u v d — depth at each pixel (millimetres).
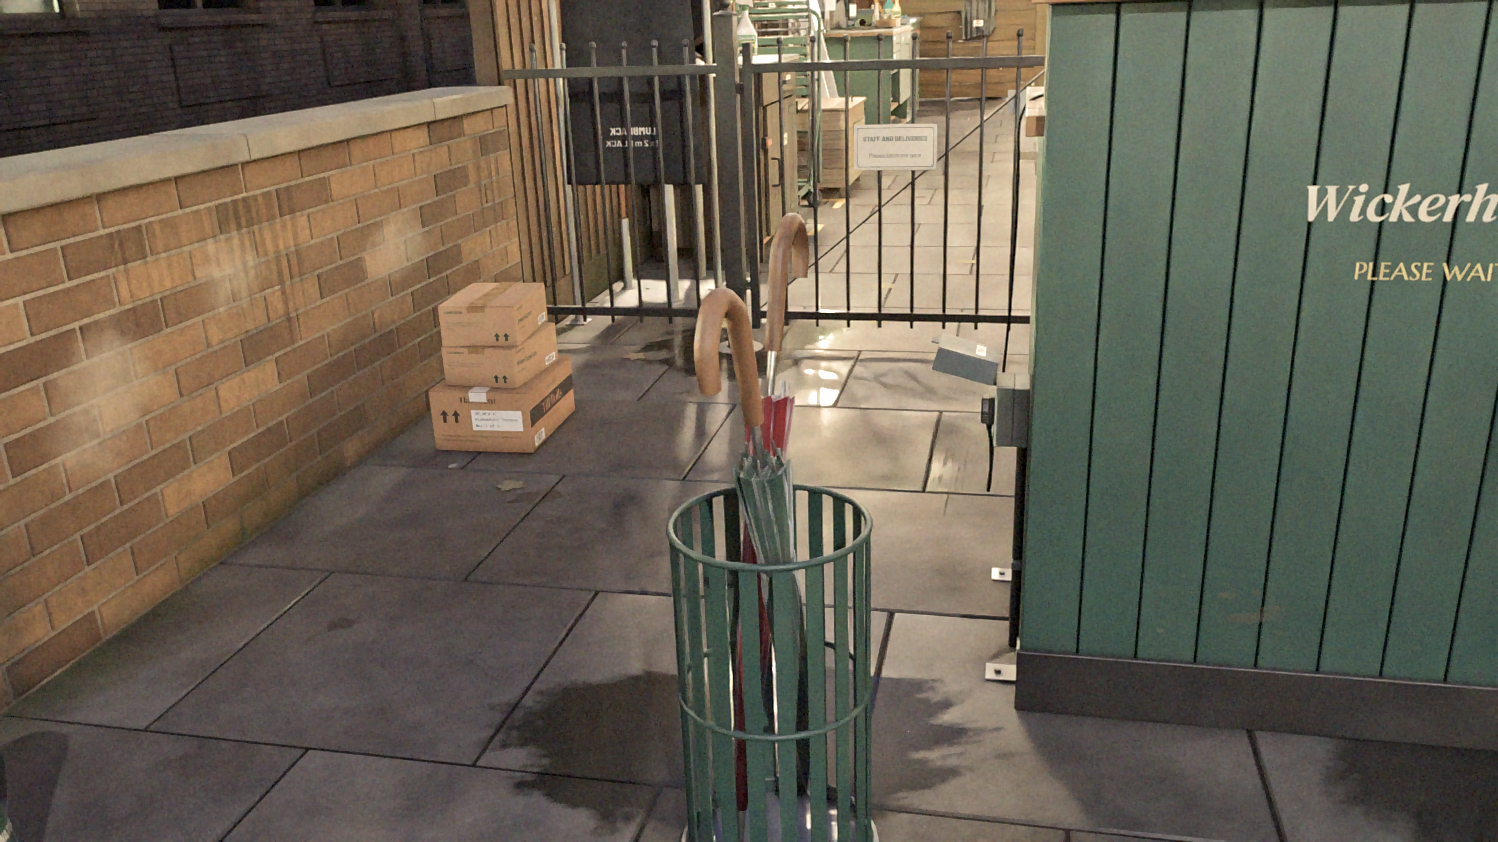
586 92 4159
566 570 2526
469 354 3177
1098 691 1929
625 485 2964
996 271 5094
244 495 2709
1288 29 1562
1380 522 1753
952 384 3636
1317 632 1830
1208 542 1820
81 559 2240
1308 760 1819
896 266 5258
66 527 2201
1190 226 1670
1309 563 1796
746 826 1707
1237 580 1829
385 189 3268
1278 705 1871
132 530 2368
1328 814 1700
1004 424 1986
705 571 1617
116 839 1744
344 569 2571
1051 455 1825
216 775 1884
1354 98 1572
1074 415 1797
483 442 3211
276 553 2660
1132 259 1702
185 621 2371
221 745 1961
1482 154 1562
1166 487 1804
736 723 1609
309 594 2464
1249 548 1808
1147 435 1783
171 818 1786
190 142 2474
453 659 2194
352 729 1991
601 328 4423
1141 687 1911
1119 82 1627
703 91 5206
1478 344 1642
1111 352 1753
